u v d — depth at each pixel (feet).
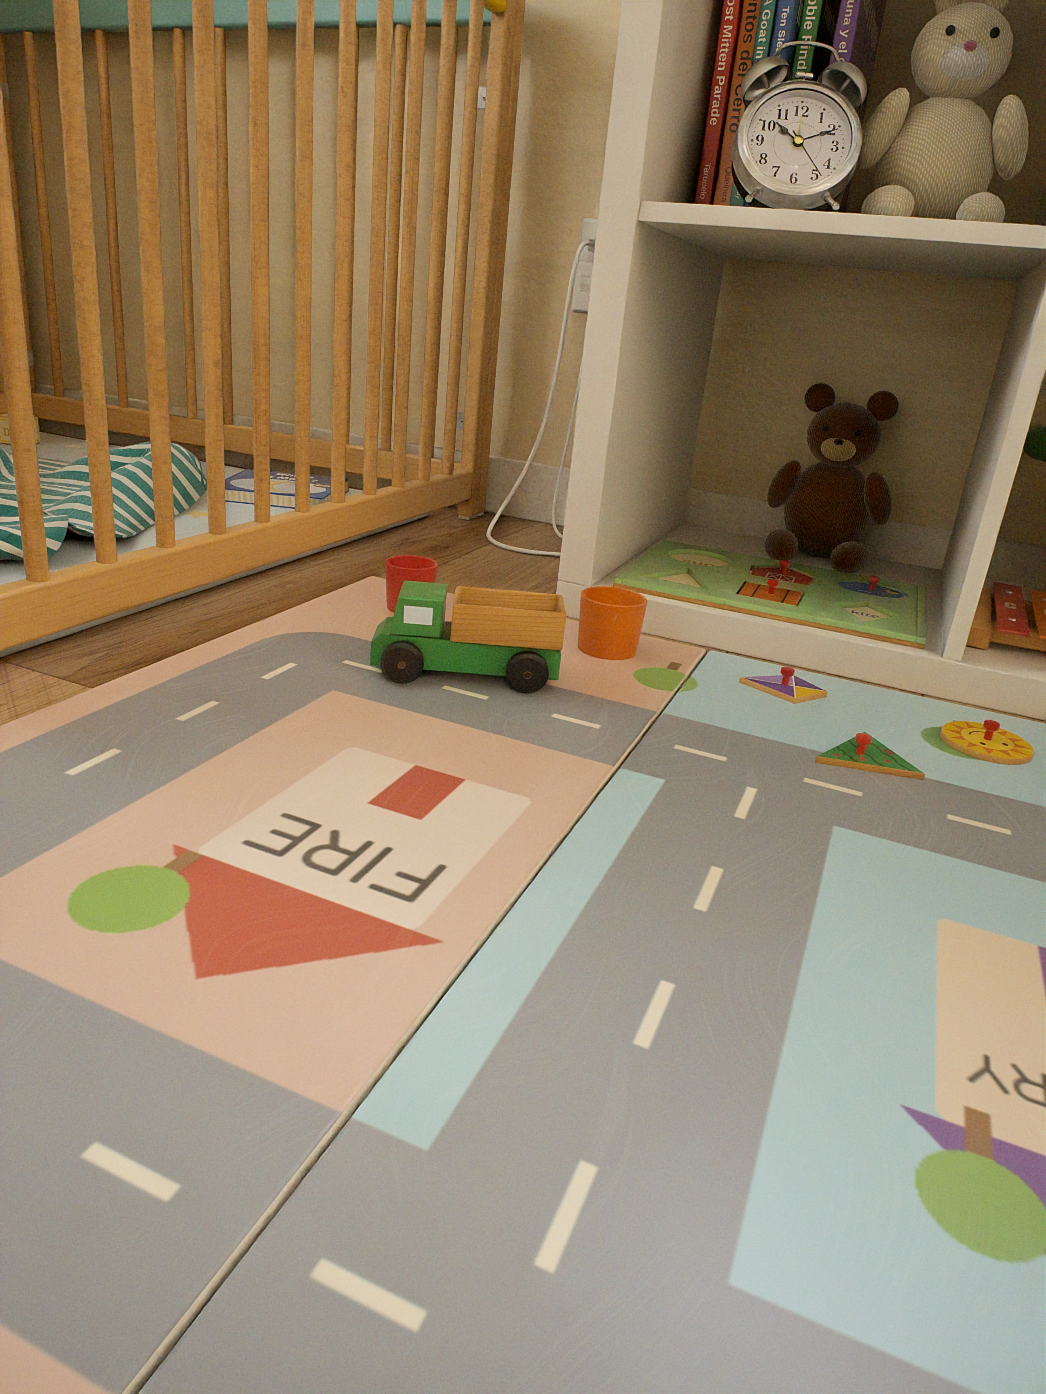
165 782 1.818
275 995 1.304
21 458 2.124
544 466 4.394
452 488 4.138
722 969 1.449
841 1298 0.967
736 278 3.843
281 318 4.734
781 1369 0.894
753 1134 1.156
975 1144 1.172
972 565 2.619
